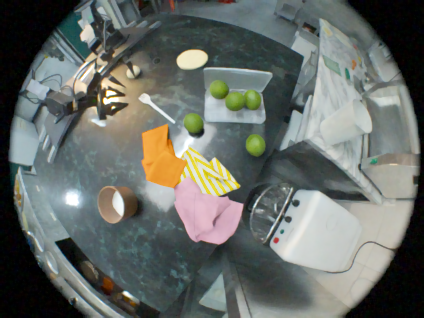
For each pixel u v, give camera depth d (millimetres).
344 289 300
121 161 431
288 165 876
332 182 679
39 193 527
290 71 521
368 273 237
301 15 882
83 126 457
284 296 327
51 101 195
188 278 359
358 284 245
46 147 421
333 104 465
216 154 440
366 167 349
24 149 923
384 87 282
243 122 462
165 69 507
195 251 381
